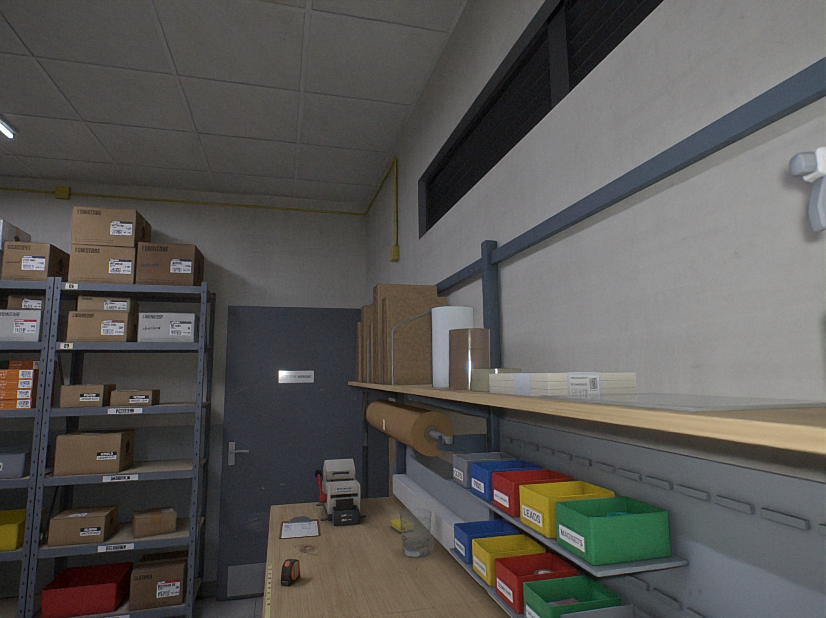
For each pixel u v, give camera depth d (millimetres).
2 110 2713
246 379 3699
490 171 1687
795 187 677
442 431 1679
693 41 854
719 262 792
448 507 2018
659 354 913
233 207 3966
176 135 3016
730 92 780
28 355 3476
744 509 704
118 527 3364
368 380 2210
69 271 3220
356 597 1484
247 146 3171
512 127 1660
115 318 3239
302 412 3769
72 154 3258
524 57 1557
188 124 2886
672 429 467
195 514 3175
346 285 4112
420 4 1967
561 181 1251
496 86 1755
